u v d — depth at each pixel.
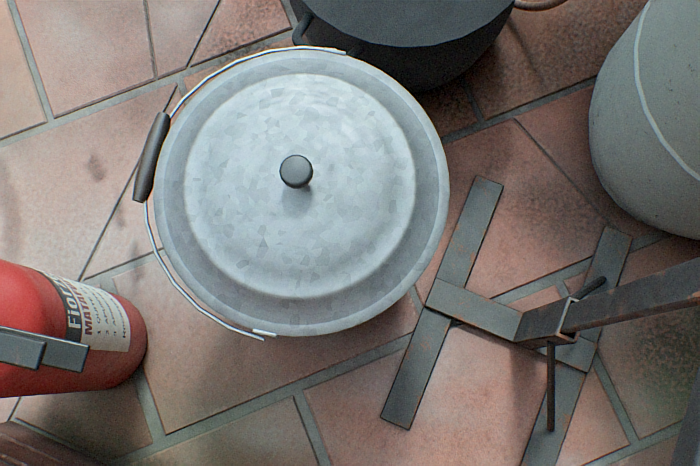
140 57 0.922
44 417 0.828
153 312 0.853
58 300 0.606
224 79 0.642
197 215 0.601
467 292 0.842
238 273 0.591
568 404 0.820
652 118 0.653
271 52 0.660
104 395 0.832
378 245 0.593
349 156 0.602
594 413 0.823
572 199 0.878
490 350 0.840
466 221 0.866
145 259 0.869
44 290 0.588
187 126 0.630
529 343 0.772
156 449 0.822
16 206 0.881
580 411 0.824
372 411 0.826
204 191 0.602
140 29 0.931
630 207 0.806
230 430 0.823
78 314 0.639
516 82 0.911
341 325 0.595
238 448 0.818
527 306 0.850
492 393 0.829
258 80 0.631
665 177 0.686
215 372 0.837
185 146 0.622
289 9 0.939
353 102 0.620
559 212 0.875
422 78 0.806
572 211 0.875
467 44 0.765
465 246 0.860
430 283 0.857
